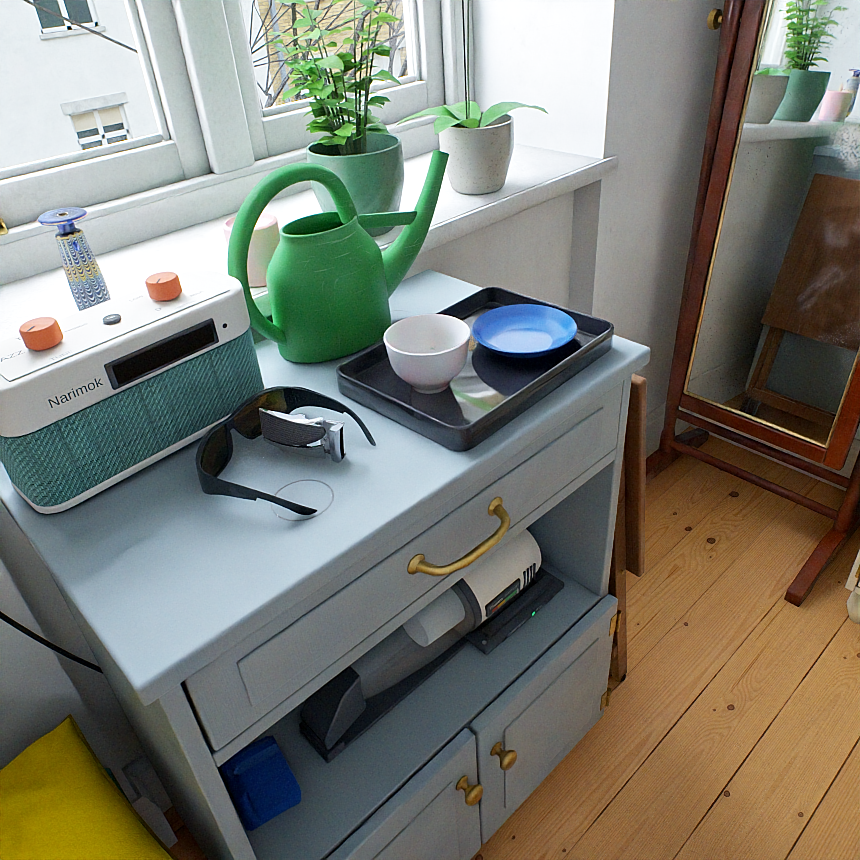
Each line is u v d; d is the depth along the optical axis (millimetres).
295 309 795
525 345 817
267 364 843
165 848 707
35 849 676
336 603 612
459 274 1222
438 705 914
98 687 1031
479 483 700
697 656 1384
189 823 985
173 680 504
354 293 809
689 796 1168
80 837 687
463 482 658
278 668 592
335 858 773
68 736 808
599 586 1034
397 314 929
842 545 1538
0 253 955
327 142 982
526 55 1299
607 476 921
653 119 1337
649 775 1200
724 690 1321
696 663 1371
